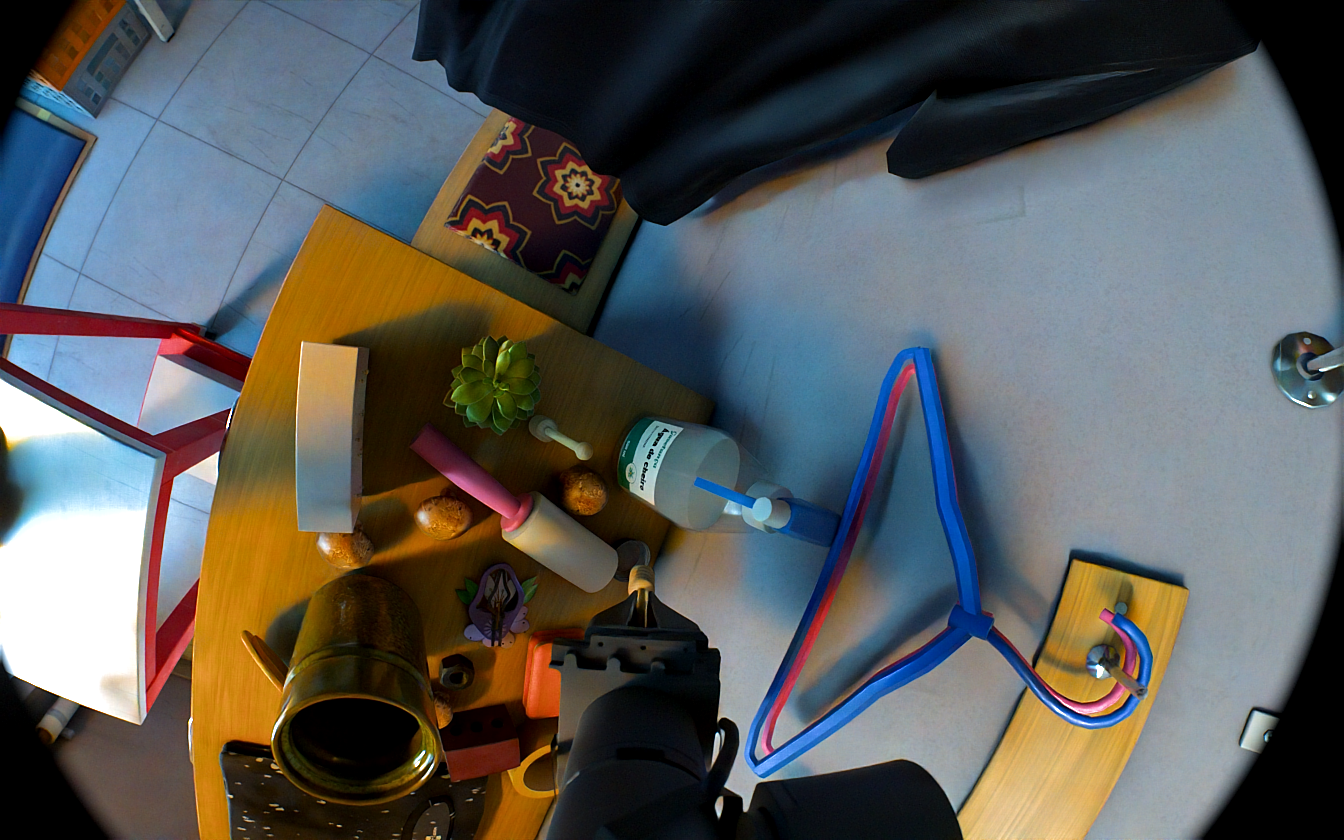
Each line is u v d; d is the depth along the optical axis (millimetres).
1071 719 102
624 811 82
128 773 295
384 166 906
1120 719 86
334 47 755
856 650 252
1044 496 193
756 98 352
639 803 86
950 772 164
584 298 859
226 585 221
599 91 396
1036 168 247
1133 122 175
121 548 171
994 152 265
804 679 271
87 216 459
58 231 411
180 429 250
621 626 187
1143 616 116
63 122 348
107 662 150
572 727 156
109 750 298
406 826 282
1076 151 218
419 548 315
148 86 483
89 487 156
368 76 828
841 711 188
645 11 280
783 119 347
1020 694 157
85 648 138
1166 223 154
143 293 590
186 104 563
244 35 602
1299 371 76
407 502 308
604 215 847
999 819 121
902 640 230
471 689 345
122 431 185
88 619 145
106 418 180
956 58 202
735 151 407
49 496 132
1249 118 94
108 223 501
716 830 85
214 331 706
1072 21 129
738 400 457
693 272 643
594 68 363
